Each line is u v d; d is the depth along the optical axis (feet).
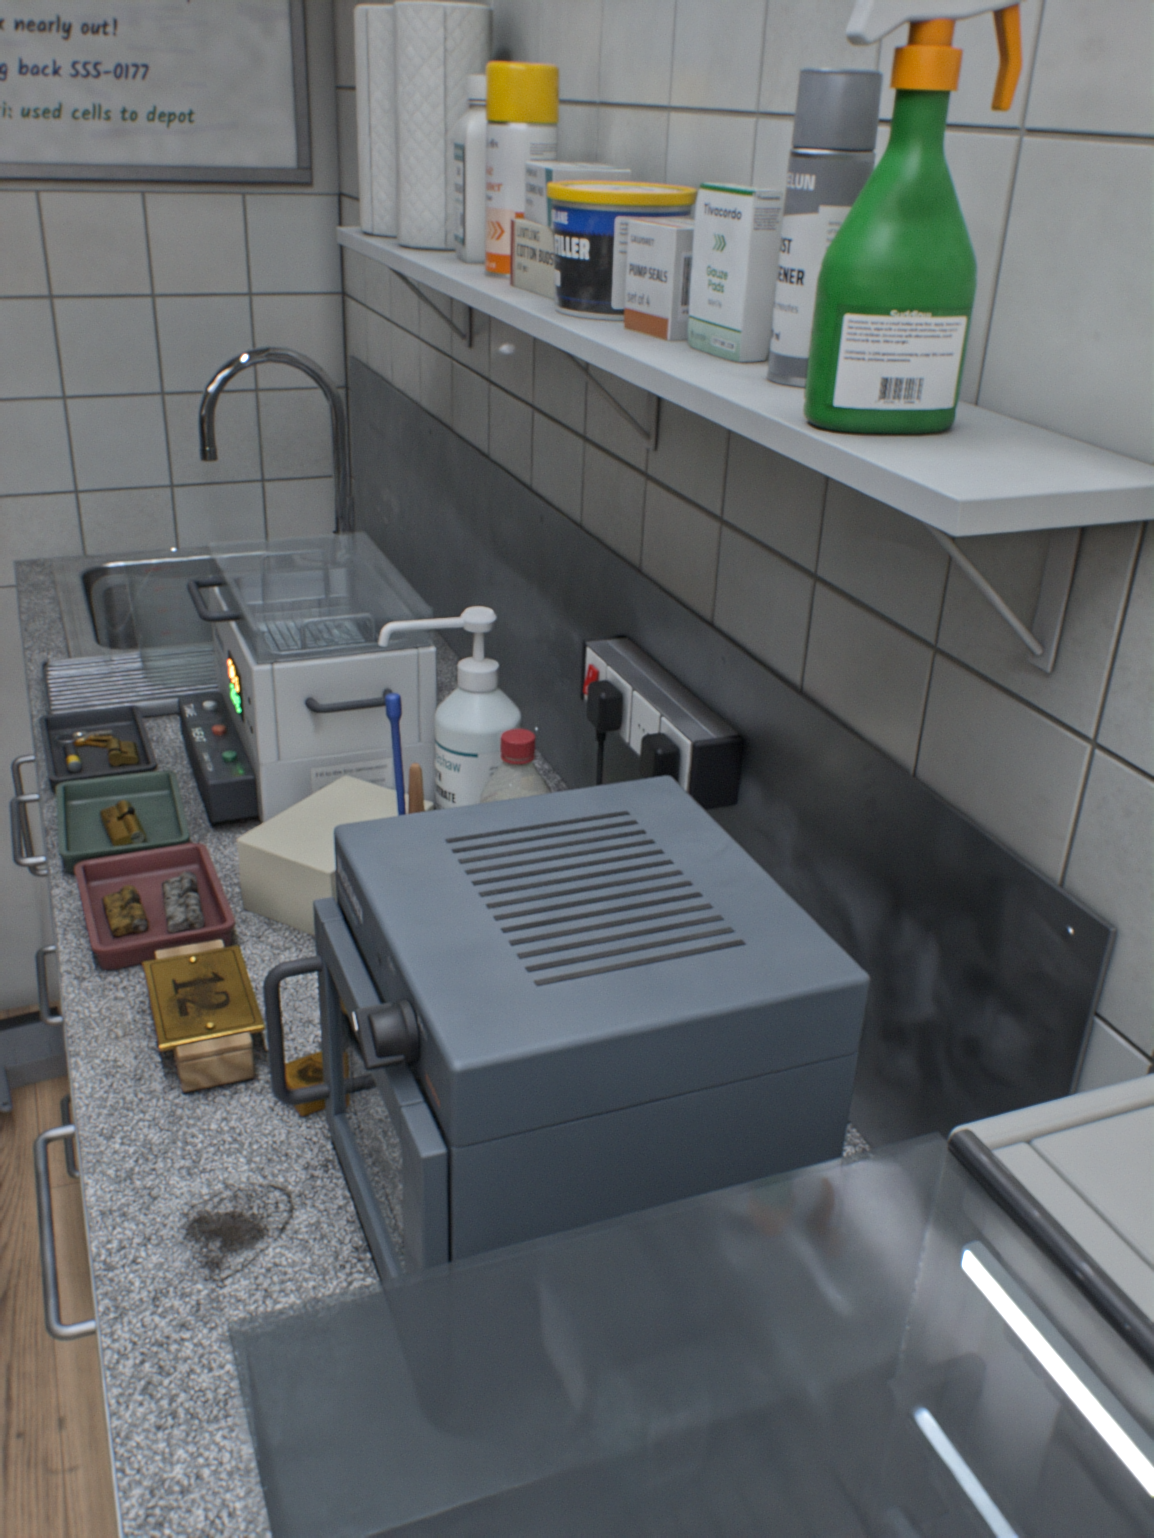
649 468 4.065
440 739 4.301
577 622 4.739
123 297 6.940
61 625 6.333
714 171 3.464
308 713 4.471
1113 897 2.484
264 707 4.403
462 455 5.701
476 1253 2.467
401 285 6.262
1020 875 2.694
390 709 3.800
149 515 7.455
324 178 7.041
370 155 4.941
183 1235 3.040
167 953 3.779
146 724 5.409
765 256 2.864
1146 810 2.379
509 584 5.365
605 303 3.404
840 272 2.261
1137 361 2.257
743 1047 2.489
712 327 3.012
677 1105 2.493
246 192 6.934
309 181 6.982
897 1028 3.189
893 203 2.216
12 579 7.335
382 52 4.758
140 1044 3.631
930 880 2.982
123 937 4.058
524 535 5.123
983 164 2.537
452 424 5.841
